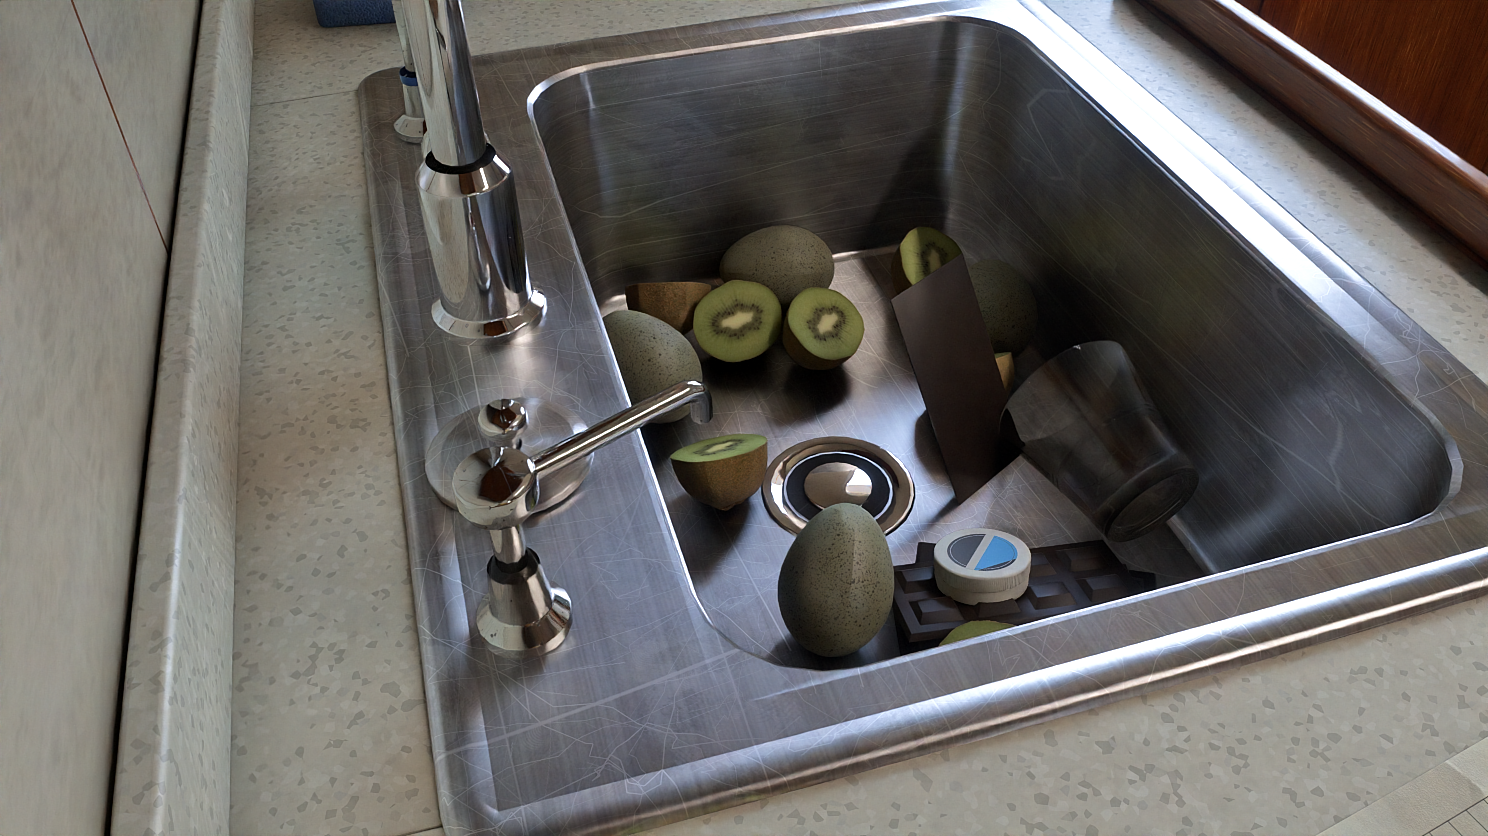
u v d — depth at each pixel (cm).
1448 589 43.3
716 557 68.2
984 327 71.3
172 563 37.8
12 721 27.3
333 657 42.4
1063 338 79.1
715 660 41.8
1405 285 57.8
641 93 78.2
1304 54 68.9
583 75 76.2
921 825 37.3
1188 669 41.0
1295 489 59.3
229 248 57.2
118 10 51.0
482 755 39.0
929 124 85.3
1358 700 40.3
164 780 32.2
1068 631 42.4
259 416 52.1
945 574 62.2
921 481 72.4
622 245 84.3
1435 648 41.8
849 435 75.6
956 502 71.1
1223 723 39.8
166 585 37.1
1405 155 62.0
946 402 69.7
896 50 81.4
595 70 76.4
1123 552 67.9
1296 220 61.5
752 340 79.0
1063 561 65.3
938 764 38.9
